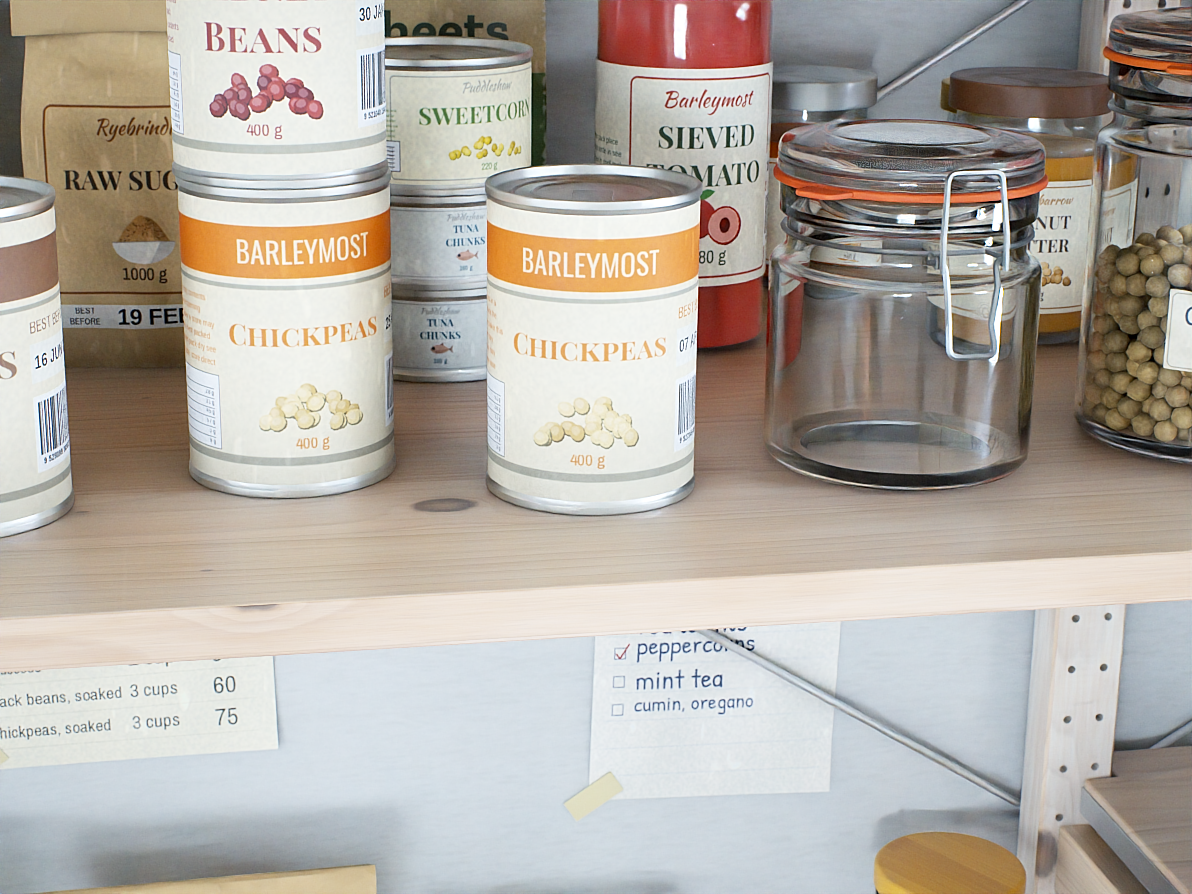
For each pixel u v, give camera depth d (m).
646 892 1.295
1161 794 1.252
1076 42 1.189
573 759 1.260
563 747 1.256
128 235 0.899
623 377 0.724
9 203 0.709
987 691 1.299
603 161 0.943
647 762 1.268
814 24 1.158
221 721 1.209
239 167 0.716
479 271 0.889
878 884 1.236
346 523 0.726
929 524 0.732
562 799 1.266
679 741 1.267
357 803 1.242
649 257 0.715
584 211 0.705
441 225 0.878
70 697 1.188
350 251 0.735
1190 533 0.726
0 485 0.704
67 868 1.220
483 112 0.869
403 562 0.690
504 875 1.274
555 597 0.671
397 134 0.866
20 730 1.189
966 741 1.306
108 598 0.656
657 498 0.744
